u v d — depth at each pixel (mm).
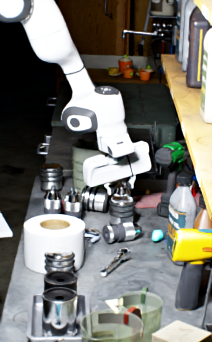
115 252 2430
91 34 6499
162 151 2593
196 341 1742
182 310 2108
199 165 1732
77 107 2549
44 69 9322
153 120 3782
